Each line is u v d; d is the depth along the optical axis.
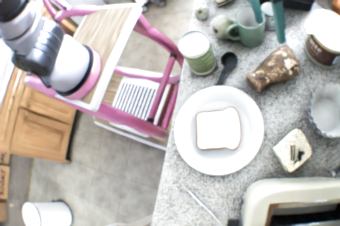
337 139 0.402
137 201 1.462
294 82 0.490
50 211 1.406
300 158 0.394
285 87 0.496
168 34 1.823
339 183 0.241
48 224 1.320
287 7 0.542
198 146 0.517
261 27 0.475
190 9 1.832
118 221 1.458
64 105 1.648
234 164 0.476
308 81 0.475
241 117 0.516
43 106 1.438
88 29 0.696
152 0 1.853
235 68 0.562
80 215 1.586
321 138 0.422
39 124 1.414
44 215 1.316
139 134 1.323
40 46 0.422
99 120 1.561
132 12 0.642
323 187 0.247
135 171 1.543
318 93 0.406
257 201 0.284
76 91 0.563
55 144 1.568
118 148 1.652
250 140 0.486
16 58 0.384
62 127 1.638
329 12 0.395
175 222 0.489
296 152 0.405
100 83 0.592
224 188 0.478
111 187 1.569
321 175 0.394
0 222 2.005
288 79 0.466
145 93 1.393
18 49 0.364
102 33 0.658
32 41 0.377
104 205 1.540
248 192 0.372
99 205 1.555
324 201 0.236
